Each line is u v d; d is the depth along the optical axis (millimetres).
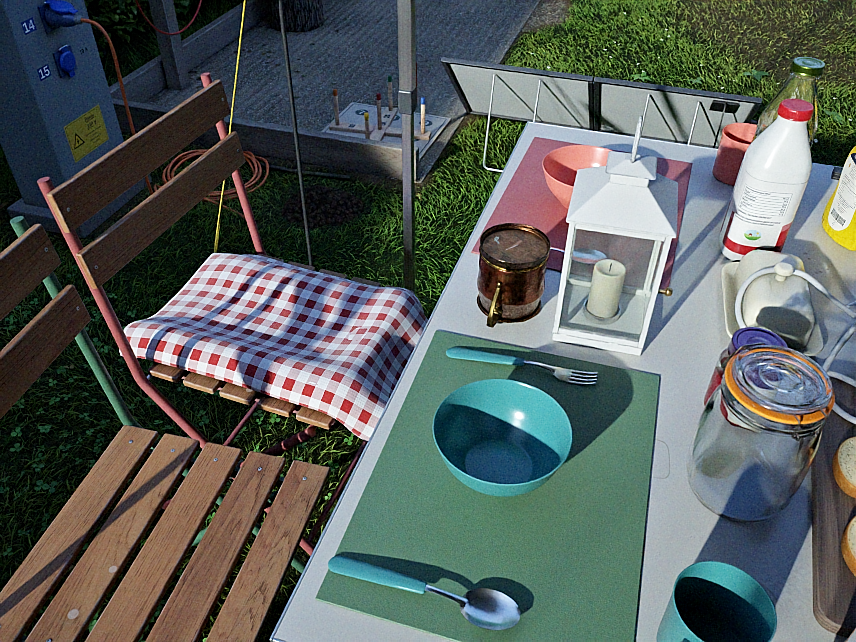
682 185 1276
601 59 3505
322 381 1207
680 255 1125
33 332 982
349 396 1197
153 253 2323
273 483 1105
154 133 1209
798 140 990
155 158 1218
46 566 997
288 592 1462
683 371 935
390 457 826
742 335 830
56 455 1708
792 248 1140
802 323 934
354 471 814
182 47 3175
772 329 948
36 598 963
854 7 4119
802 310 935
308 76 3356
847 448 802
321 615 689
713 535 756
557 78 2509
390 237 2388
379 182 2658
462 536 750
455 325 1000
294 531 1040
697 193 1262
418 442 842
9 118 2206
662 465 823
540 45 3644
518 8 4068
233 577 1485
